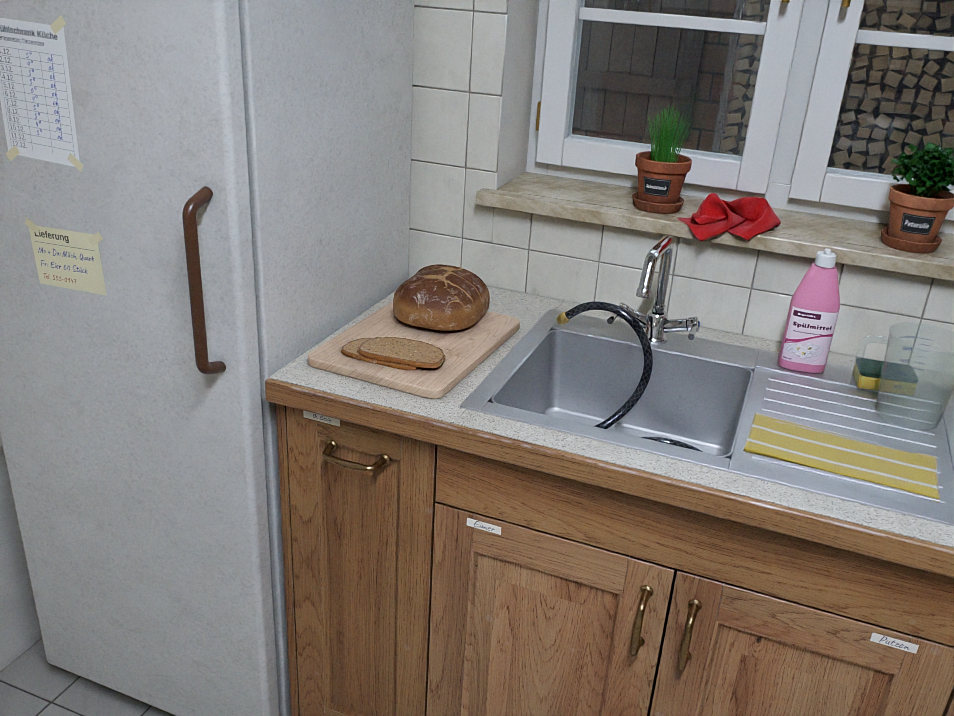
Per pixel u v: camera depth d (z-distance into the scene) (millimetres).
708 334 1717
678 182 1697
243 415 1449
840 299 1641
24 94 1363
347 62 1511
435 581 1500
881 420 1429
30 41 1319
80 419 1607
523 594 1440
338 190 1572
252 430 1469
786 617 1270
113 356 1511
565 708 1501
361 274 1723
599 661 1441
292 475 1531
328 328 1643
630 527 1311
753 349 1655
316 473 1508
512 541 1405
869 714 1289
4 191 1460
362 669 1658
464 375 1477
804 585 1239
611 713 1465
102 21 1257
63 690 1974
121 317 1468
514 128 1851
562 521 1353
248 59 1260
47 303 1523
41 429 1661
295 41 1355
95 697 1960
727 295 1719
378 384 1438
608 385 1689
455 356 1516
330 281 1613
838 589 1222
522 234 1831
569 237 1795
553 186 1870
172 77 1248
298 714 1781
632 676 1418
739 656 1329
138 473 1603
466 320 1596
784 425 1389
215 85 1226
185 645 1747
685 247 1713
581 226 1777
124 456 1600
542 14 1839
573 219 1743
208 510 1569
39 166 1409
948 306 1576
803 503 1192
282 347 1504
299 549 1596
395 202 1799
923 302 1589
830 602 1234
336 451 1481
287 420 1487
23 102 1370
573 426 1344
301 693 1751
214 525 1578
